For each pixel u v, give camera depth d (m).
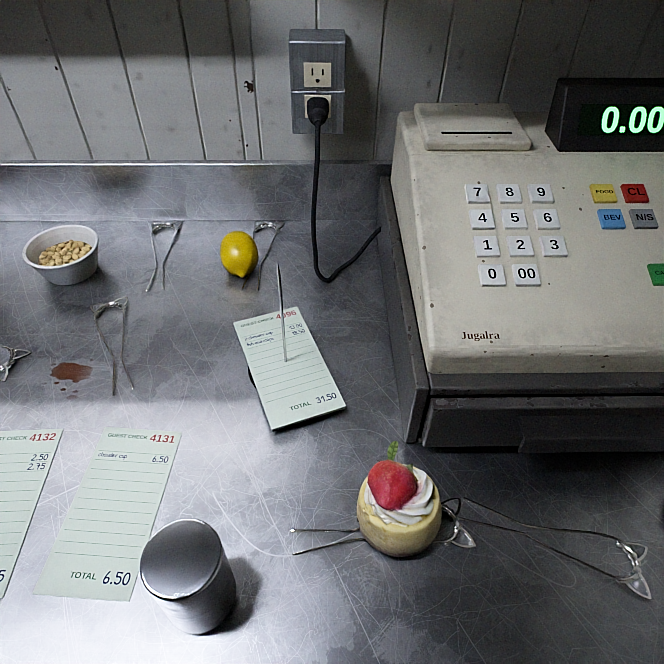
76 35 0.654
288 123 0.740
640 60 0.686
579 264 0.514
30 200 0.806
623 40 0.668
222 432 0.561
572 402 0.486
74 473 0.525
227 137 0.754
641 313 0.490
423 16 0.644
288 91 0.708
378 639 0.424
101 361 0.629
